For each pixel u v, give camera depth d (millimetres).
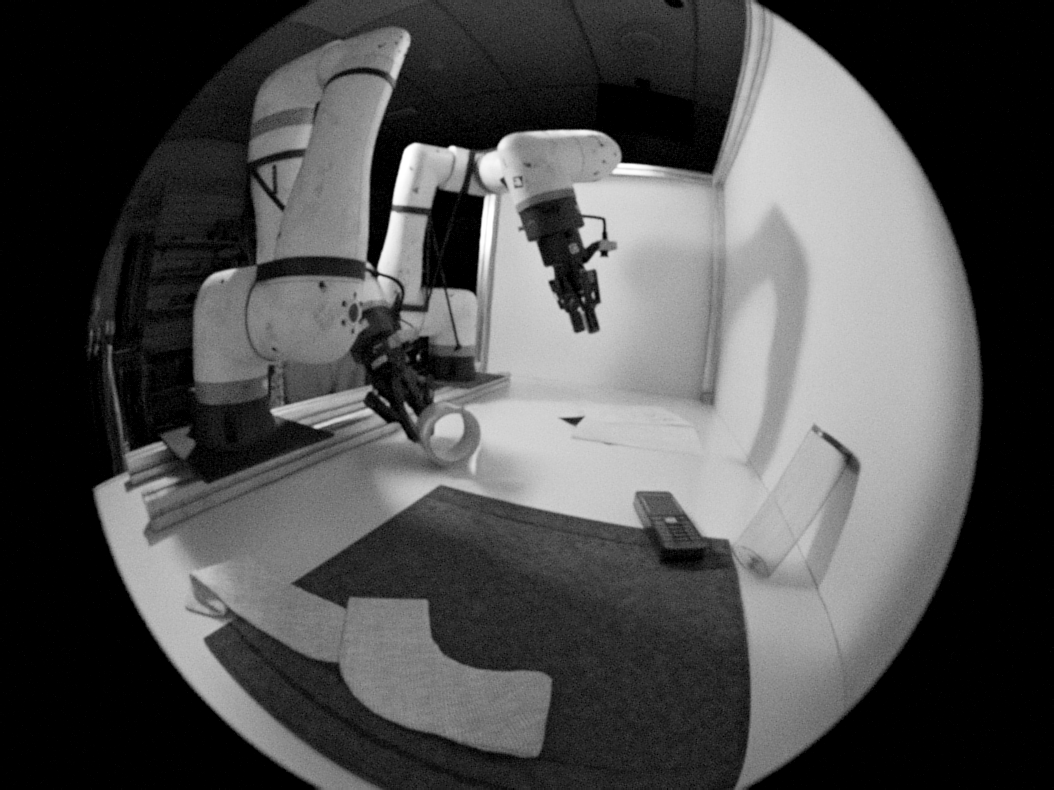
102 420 305
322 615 237
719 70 1361
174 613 145
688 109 1684
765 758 89
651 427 918
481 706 178
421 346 1740
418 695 181
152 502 238
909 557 133
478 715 170
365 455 605
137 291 1212
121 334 1146
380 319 609
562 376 1499
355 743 125
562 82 1919
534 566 359
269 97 329
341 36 1071
